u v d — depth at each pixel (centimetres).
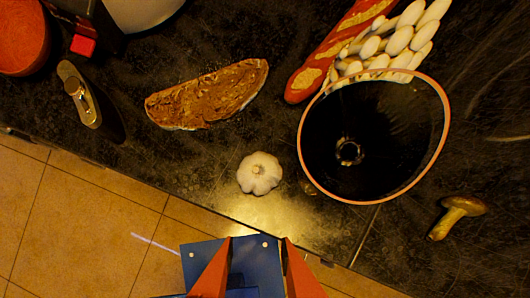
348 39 37.8
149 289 138.4
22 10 47.8
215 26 43.5
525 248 38.3
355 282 119.4
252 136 43.7
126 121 47.5
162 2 39.3
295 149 42.6
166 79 45.7
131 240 138.4
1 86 51.9
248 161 40.3
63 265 147.0
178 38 44.8
